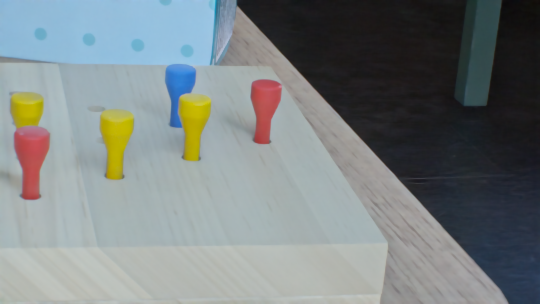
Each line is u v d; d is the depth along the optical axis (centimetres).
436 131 180.5
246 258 38.2
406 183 162.6
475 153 174.0
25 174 39.5
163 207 40.0
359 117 183.1
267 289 38.7
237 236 38.6
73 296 37.5
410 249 44.0
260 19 223.9
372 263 39.1
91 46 58.2
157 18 57.4
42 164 39.6
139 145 44.5
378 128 179.7
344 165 50.4
